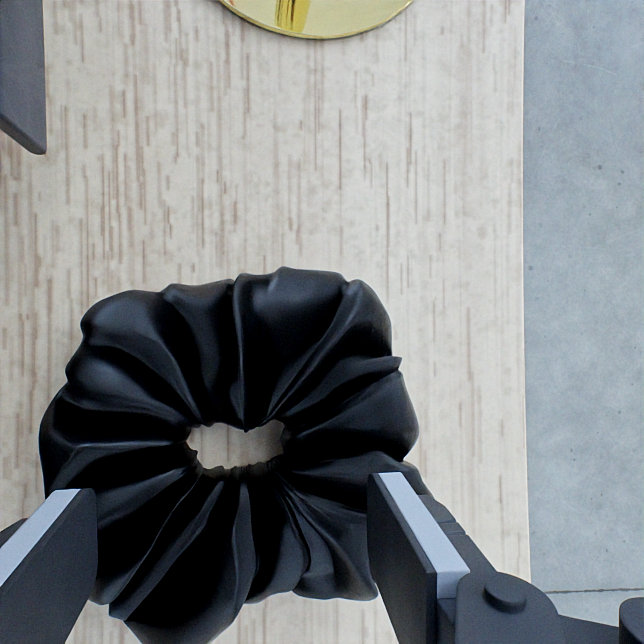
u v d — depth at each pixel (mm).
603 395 1204
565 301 1196
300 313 134
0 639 66
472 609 62
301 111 158
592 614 1191
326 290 136
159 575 130
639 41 1227
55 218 148
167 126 152
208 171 154
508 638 57
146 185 151
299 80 158
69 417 128
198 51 154
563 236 1197
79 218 149
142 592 128
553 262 1193
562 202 1198
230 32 155
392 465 136
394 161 161
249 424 133
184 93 153
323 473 131
